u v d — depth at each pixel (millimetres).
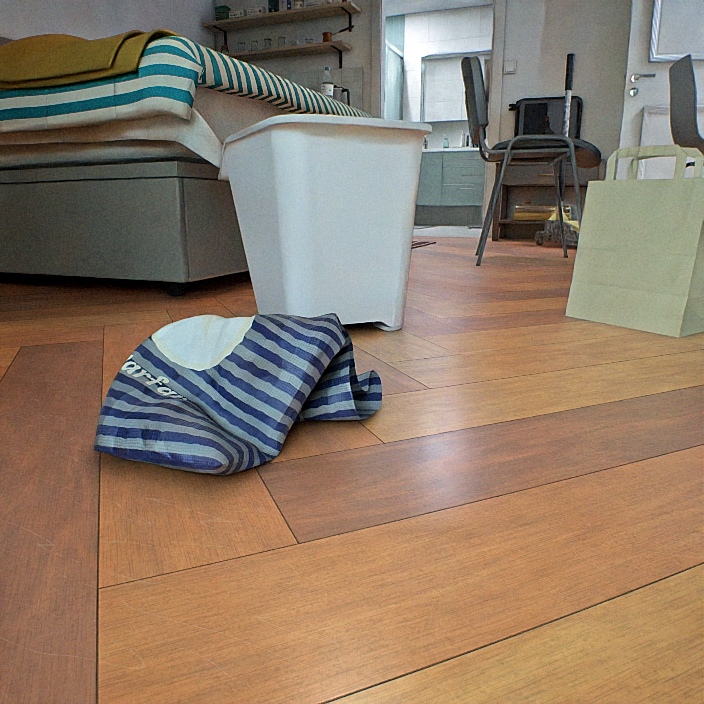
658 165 3594
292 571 365
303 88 1811
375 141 944
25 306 1330
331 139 910
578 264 1194
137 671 282
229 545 393
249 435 541
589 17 3646
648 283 1069
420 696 269
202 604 333
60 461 519
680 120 2148
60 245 1515
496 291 1568
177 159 1373
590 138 3821
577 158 2251
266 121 906
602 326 1116
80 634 307
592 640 304
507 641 304
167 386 562
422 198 6431
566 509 439
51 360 861
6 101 1378
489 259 2512
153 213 1373
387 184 976
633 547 388
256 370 534
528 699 267
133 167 1368
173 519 425
